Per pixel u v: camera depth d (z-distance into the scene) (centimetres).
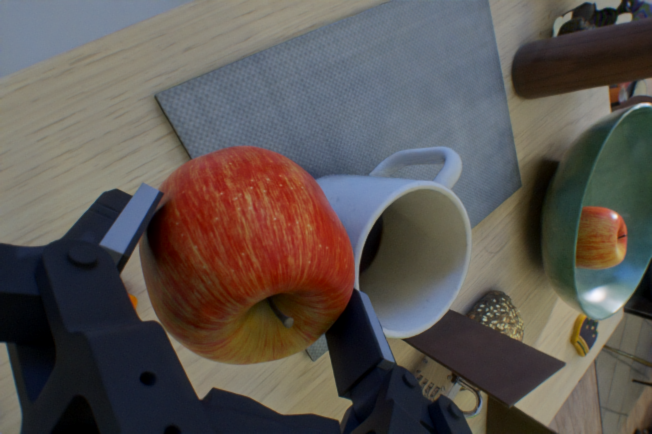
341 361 12.4
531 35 34.7
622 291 44.4
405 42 26.0
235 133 20.8
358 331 12.4
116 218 8.8
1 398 17.6
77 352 5.1
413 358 34.3
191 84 19.1
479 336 28.9
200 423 5.1
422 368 34.3
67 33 37.4
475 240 36.0
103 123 17.8
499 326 35.3
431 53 27.6
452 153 19.6
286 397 27.1
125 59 17.8
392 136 27.0
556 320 49.7
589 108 43.5
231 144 20.8
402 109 27.1
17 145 16.2
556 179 35.4
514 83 34.2
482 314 36.0
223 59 20.2
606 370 282.9
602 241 36.4
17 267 6.1
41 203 17.0
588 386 269.2
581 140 34.8
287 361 26.6
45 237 17.4
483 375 24.3
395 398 9.5
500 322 35.5
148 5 40.8
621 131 41.5
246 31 20.6
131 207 8.9
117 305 6.3
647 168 44.4
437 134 29.5
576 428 273.4
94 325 5.7
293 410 27.7
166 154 19.6
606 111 46.1
